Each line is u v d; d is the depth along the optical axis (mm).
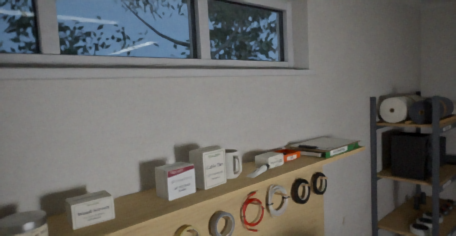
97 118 952
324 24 1760
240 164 1107
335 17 1835
